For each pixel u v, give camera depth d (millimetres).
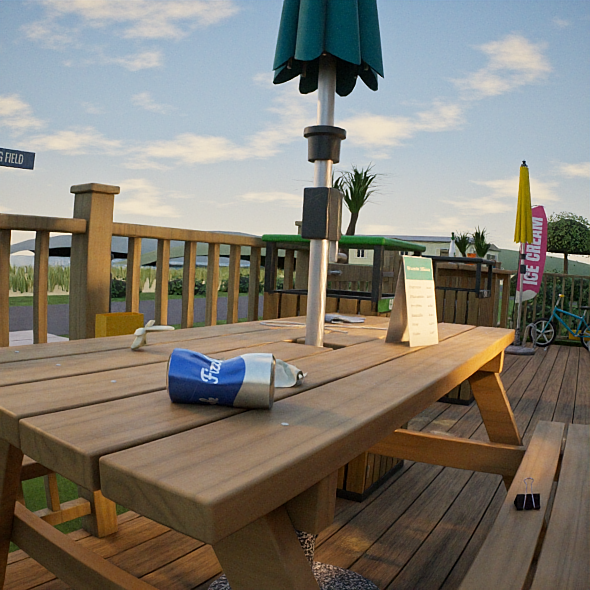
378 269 1909
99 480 428
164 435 501
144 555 1448
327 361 945
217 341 1112
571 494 981
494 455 1469
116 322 1380
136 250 1642
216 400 602
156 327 942
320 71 1109
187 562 1442
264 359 605
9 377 643
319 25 1008
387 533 1705
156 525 1665
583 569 671
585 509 895
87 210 1441
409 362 967
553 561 712
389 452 1640
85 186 1429
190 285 1878
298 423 561
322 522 524
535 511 919
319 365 903
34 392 588
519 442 1468
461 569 1426
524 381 4378
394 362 962
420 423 3102
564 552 736
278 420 568
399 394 712
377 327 1530
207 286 1997
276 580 495
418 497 2035
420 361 982
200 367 600
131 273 1641
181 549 1520
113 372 745
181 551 1507
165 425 522
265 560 501
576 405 3478
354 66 1164
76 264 1471
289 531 519
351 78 1216
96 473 425
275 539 497
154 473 394
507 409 1487
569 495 977
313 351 1048
